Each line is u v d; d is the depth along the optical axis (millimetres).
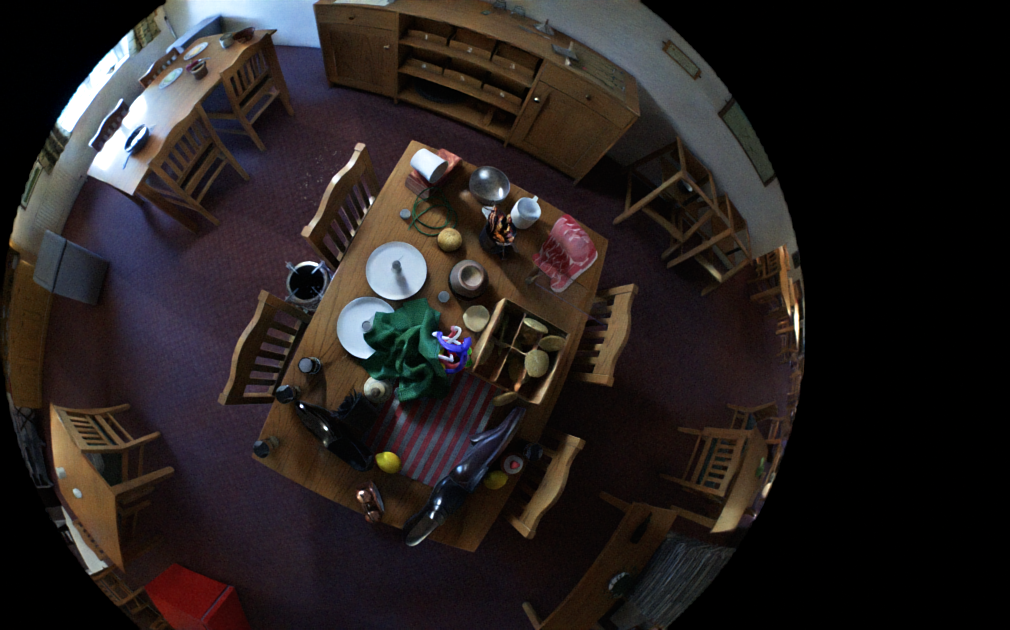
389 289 1082
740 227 1304
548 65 1131
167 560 1585
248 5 1415
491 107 1811
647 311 1873
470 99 1893
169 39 1610
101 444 1246
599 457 1768
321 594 1629
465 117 1873
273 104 1971
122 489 1091
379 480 1025
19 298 1028
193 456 1710
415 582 1661
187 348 1779
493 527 1714
